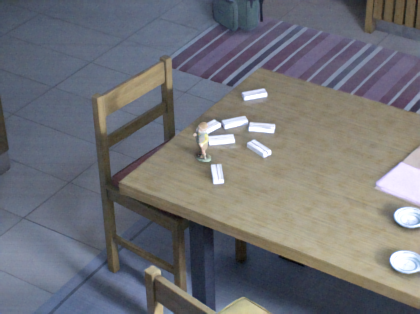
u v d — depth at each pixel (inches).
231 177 136.11
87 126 202.98
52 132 201.46
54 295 162.53
